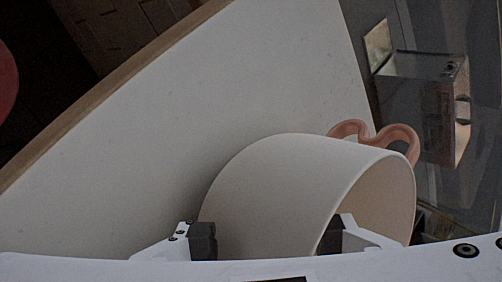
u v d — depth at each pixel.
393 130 0.213
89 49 0.765
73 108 0.159
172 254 0.130
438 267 0.085
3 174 0.138
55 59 0.790
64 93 0.822
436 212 2.296
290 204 0.140
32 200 0.136
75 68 0.829
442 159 1.686
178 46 0.170
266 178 0.156
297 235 0.131
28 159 0.137
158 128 0.171
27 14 0.721
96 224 0.158
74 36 0.776
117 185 0.162
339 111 0.270
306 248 0.127
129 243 0.171
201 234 0.139
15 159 0.145
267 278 0.091
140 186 0.170
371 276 0.087
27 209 0.135
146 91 0.164
